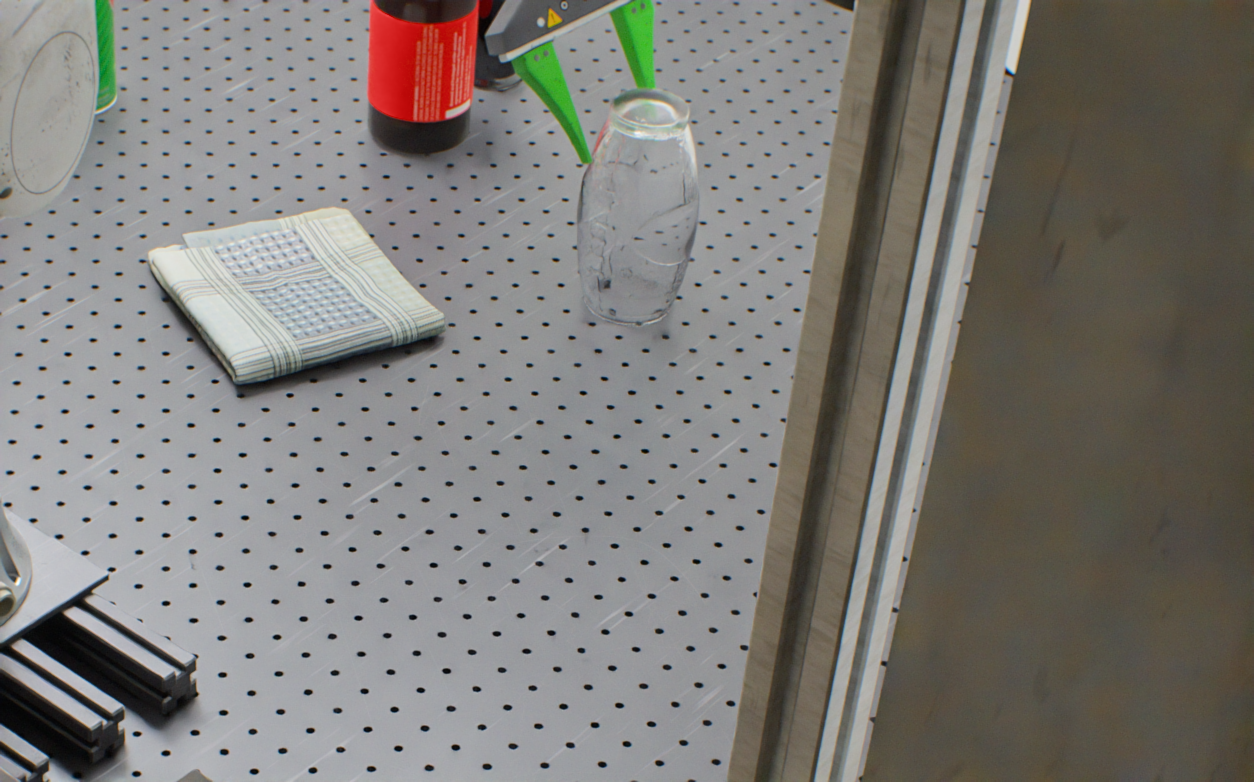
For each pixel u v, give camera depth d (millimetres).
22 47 1348
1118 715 1318
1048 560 1116
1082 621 1161
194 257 1983
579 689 1670
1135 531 1220
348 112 2210
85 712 1587
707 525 1805
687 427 1891
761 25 2364
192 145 2157
